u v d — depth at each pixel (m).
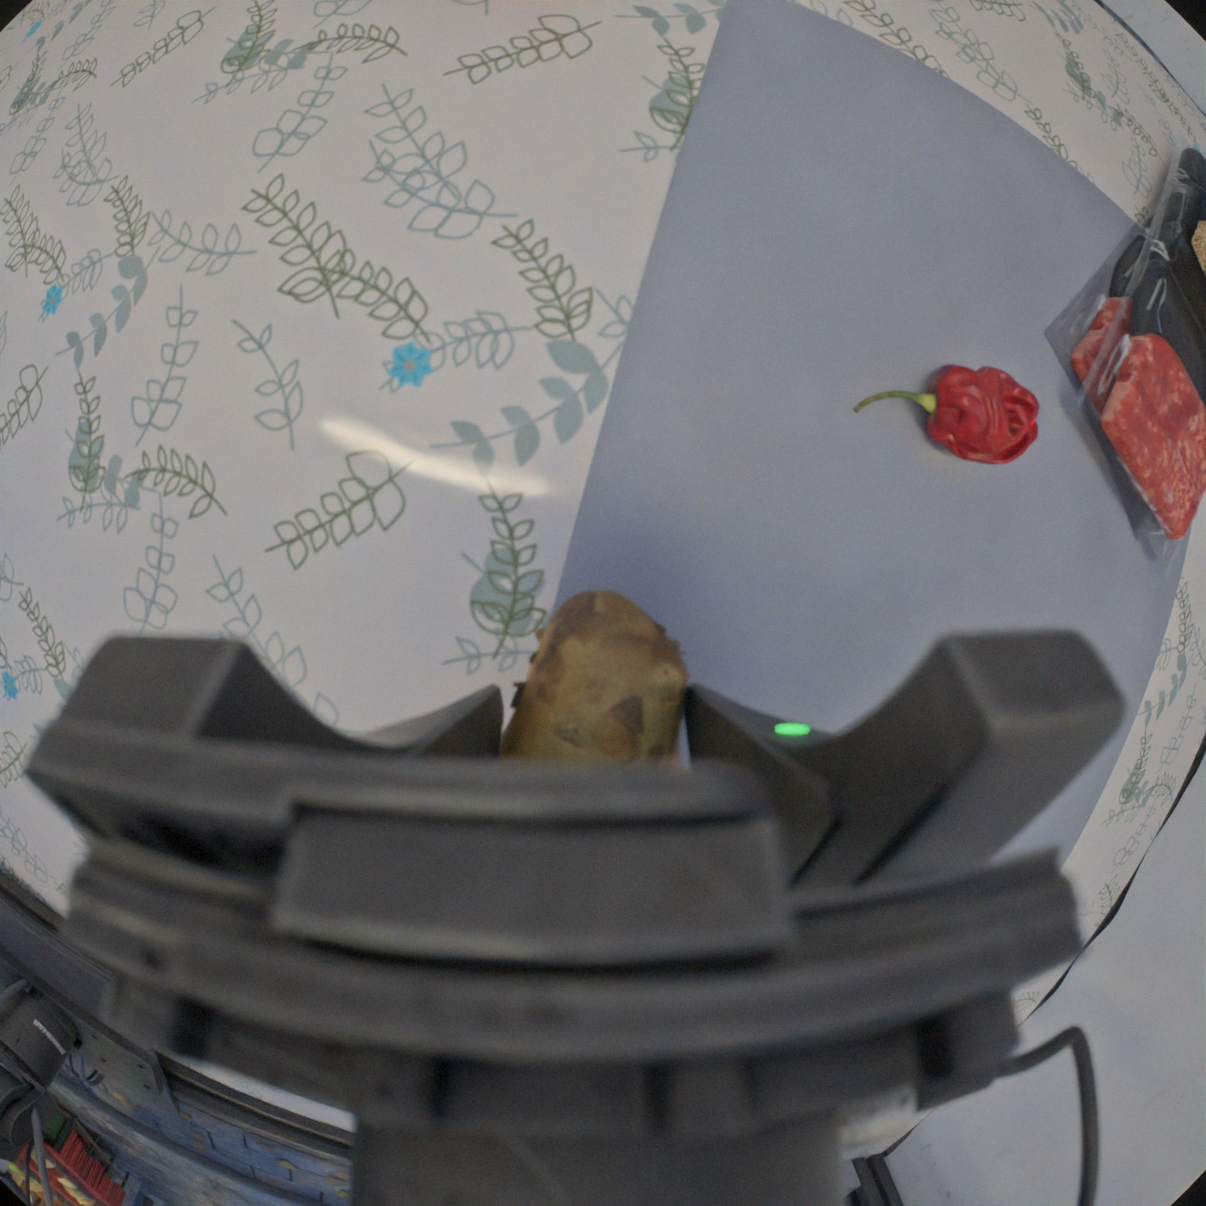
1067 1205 0.153
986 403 0.163
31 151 0.131
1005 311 0.186
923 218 0.176
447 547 0.201
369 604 0.204
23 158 0.131
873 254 0.180
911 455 0.199
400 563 0.201
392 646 0.208
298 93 0.152
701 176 0.171
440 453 0.193
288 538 0.196
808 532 0.204
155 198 0.156
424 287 0.179
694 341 0.186
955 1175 0.268
